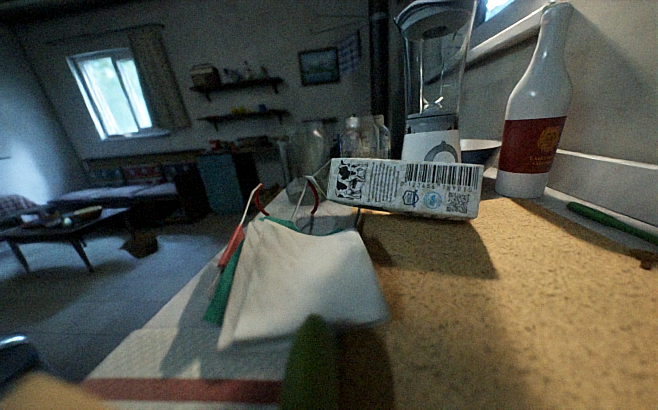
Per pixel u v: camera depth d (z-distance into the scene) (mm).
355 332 175
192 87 2527
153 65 2575
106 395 149
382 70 1488
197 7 2398
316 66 2483
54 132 2979
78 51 2683
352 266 218
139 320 1344
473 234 293
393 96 2170
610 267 215
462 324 173
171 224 2760
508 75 559
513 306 184
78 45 2658
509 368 141
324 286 208
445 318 179
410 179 298
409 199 298
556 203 366
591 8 358
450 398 129
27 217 2703
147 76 2585
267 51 2486
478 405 125
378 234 316
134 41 2477
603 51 343
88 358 1137
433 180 288
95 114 3003
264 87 2626
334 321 173
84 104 2918
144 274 1796
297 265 236
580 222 304
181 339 184
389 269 242
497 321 173
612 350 146
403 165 306
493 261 239
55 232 1747
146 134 2945
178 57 2598
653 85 288
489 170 586
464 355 151
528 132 357
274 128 2791
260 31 2422
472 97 736
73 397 74
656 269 207
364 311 176
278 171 2995
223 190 2737
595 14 352
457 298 197
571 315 172
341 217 393
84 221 1933
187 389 148
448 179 282
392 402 130
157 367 164
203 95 2728
